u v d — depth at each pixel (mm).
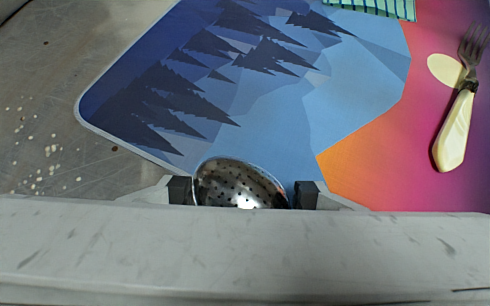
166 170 157
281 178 159
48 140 158
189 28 213
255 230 73
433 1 282
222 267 58
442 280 55
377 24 246
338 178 163
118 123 165
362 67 213
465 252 65
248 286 53
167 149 160
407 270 59
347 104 192
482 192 169
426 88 211
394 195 161
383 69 215
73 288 52
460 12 278
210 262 60
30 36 197
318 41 222
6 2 195
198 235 70
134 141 160
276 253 64
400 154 177
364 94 199
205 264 59
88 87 175
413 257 63
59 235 65
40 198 84
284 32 223
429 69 223
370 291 53
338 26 236
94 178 150
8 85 173
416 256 63
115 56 195
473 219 81
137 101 174
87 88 175
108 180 150
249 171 134
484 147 188
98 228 70
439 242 69
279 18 232
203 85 186
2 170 145
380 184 164
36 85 176
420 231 74
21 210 75
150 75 186
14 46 191
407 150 179
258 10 234
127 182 151
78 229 68
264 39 216
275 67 202
